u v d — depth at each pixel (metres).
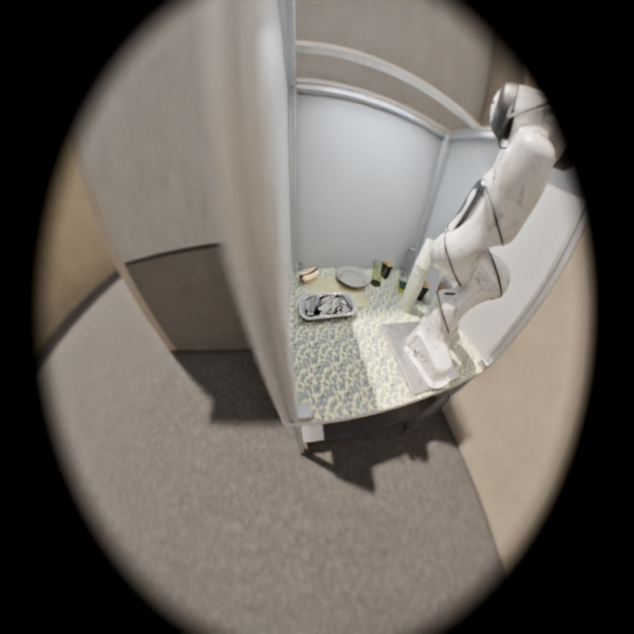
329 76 0.464
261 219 0.089
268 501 0.705
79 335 1.159
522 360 0.464
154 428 0.826
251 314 0.133
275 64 0.056
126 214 0.574
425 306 0.759
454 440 0.891
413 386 0.419
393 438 0.980
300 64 0.423
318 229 0.851
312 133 0.571
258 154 0.068
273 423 1.051
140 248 0.725
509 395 0.522
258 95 0.051
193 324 1.205
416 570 0.396
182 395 1.078
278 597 0.357
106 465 0.471
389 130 0.564
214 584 0.332
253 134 0.062
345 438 0.999
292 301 0.727
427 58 0.365
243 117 0.061
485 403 0.685
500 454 0.500
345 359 0.510
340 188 0.730
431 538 0.495
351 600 0.350
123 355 1.192
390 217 0.835
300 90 0.451
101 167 0.356
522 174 0.105
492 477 0.508
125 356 1.191
